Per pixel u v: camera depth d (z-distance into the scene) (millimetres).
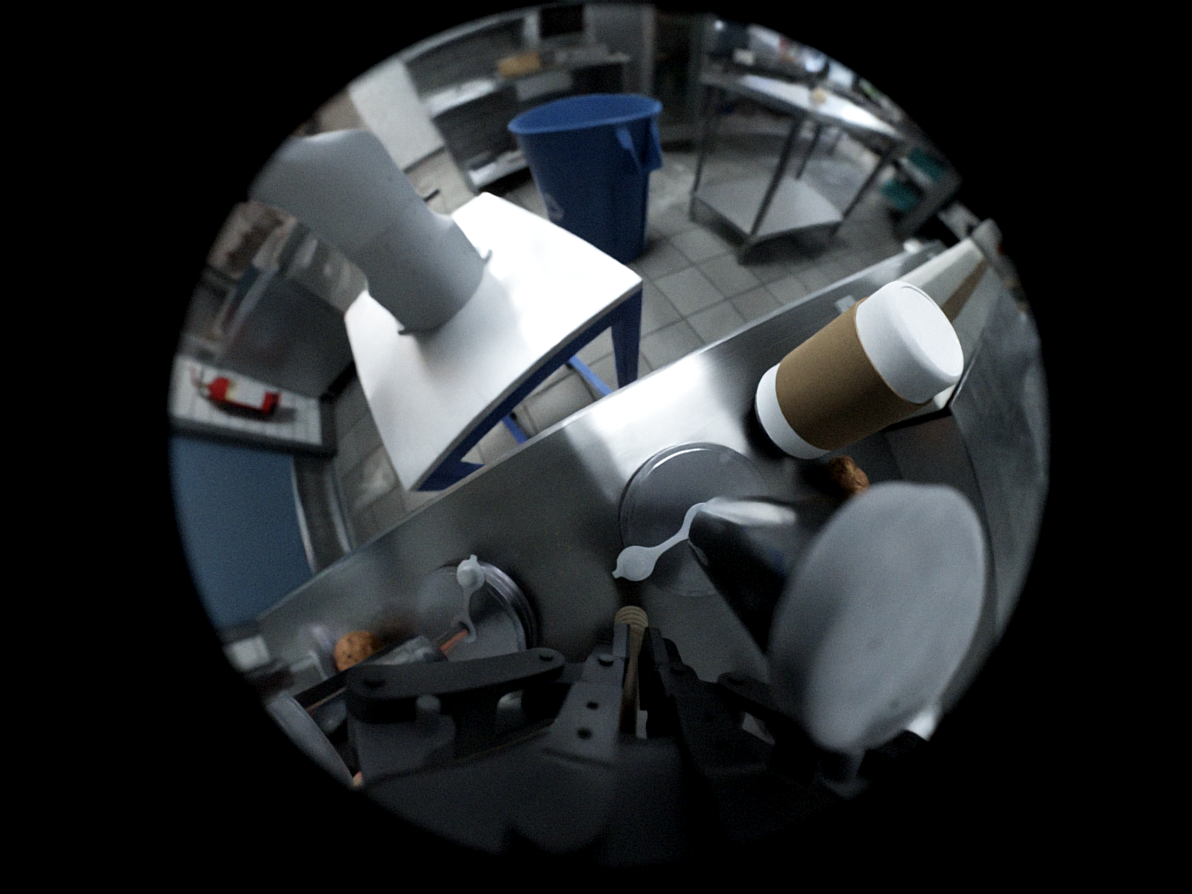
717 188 1077
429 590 128
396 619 141
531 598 139
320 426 1128
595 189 747
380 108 1034
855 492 117
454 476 305
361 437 1203
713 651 123
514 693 126
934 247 168
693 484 128
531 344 259
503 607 123
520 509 150
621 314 301
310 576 723
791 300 1129
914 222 931
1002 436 65
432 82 579
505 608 123
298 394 998
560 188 751
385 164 106
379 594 146
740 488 125
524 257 288
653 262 1232
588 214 872
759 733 102
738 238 1238
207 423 374
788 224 990
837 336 72
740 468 127
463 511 153
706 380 156
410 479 243
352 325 310
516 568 144
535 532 147
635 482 131
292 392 951
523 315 267
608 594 137
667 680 53
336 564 154
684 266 1213
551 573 142
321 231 109
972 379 77
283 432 831
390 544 153
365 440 1195
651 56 612
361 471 1161
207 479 354
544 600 139
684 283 1189
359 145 75
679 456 131
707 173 1417
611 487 149
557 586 140
